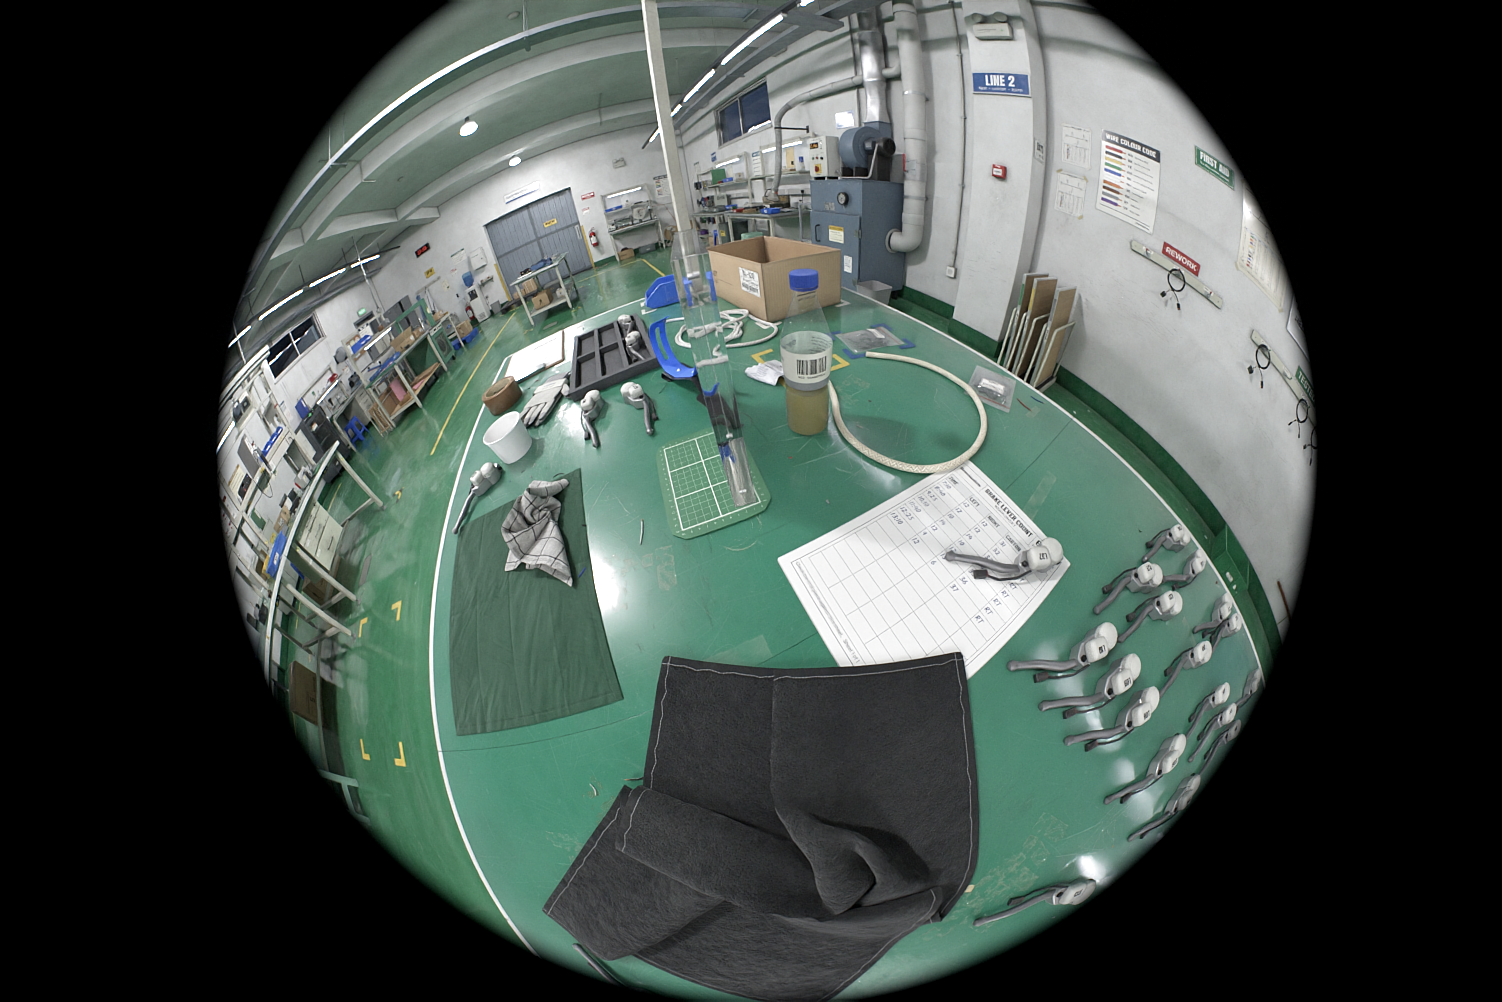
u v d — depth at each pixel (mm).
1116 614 205
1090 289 1247
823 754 189
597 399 560
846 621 280
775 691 233
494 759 162
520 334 3784
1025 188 1144
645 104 3401
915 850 110
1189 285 538
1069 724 149
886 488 386
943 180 1806
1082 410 1561
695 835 128
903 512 357
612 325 859
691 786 177
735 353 661
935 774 161
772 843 124
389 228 2110
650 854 110
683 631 287
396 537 1317
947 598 278
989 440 422
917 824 129
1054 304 1238
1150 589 193
